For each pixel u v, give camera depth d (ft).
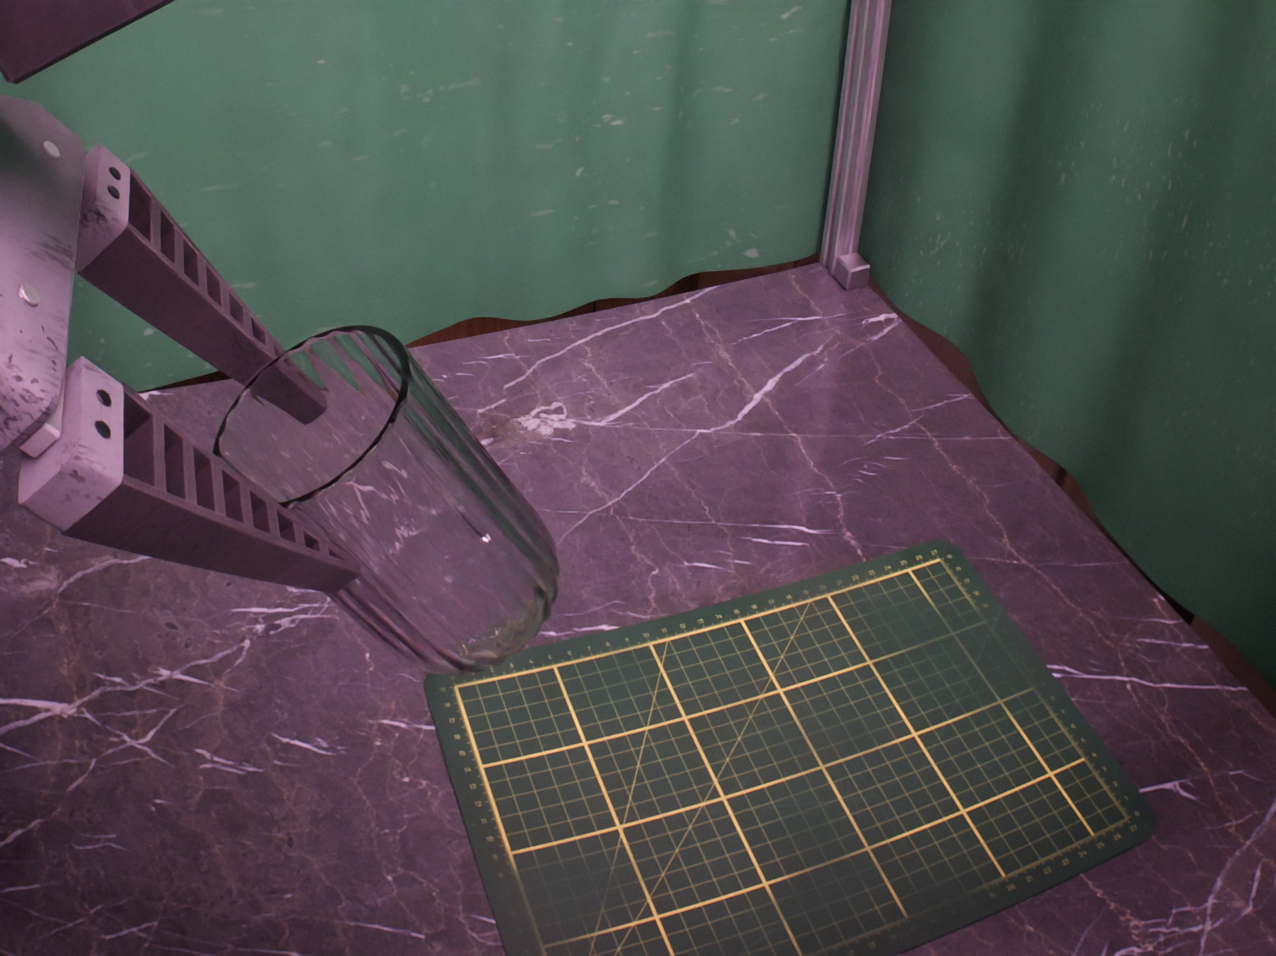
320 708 1.783
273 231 2.463
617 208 2.730
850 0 2.725
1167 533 1.927
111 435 0.824
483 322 5.257
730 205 2.852
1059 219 2.185
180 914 1.416
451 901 1.471
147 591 1.984
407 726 1.759
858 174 2.806
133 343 2.432
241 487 0.942
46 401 0.786
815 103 2.787
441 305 2.690
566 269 2.730
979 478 2.254
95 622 1.906
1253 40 1.692
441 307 2.692
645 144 2.665
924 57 2.570
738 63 2.702
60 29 0.775
